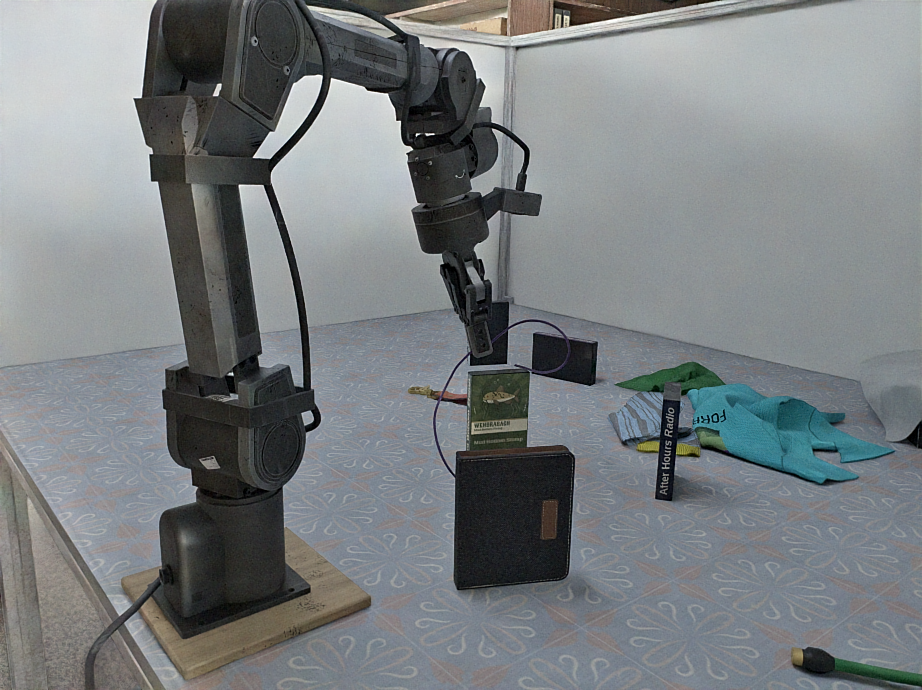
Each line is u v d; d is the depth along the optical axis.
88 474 0.837
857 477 0.861
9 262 1.224
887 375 1.013
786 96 1.282
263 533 0.571
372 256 1.641
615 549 0.693
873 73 1.175
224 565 0.567
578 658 0.541
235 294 0.524
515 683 0.514
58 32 1.206
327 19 0.577
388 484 0.822
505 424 0.870
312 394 0.572
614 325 1.634
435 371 1.264
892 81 1.156
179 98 0.484
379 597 0.611
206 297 0.516
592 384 1.199
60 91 1.223
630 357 1.377
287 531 0.696
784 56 1.277
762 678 0.525
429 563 0.663
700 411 1.002
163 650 0.543
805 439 0.934
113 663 1.918
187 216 0.501
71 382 1.171
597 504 0.783
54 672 1.885
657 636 0.568
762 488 0.830
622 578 0.645
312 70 0.571
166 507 0.761
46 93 1.212
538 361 1.246
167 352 1.357
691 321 1.482
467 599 0.610
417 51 0.681
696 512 0.769
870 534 0.732
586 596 0.617
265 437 0.542
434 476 0.844
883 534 0.733
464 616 0.587
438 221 0.768
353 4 0.582
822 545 0.709
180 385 0.562
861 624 0.589
